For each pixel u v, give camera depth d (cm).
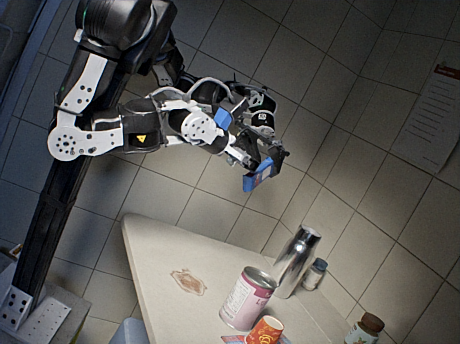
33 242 83.9
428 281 95.5
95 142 66.9
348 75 145.1
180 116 73.1
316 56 138.4
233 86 105.8
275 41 131.9
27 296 86.1
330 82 143.8
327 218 135.8
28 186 122.5
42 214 83.5
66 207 82.2
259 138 101.2
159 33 75.6
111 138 67.7
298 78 139.3
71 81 62.1
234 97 80.2
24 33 102.1
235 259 117.1
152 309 74.0
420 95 117.9
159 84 104.7
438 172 102.1
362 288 113.0
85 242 135.7
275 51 133.1
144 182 135.1
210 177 142.2
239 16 125.1
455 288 88.2
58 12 107.2
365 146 131.9
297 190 154.9
